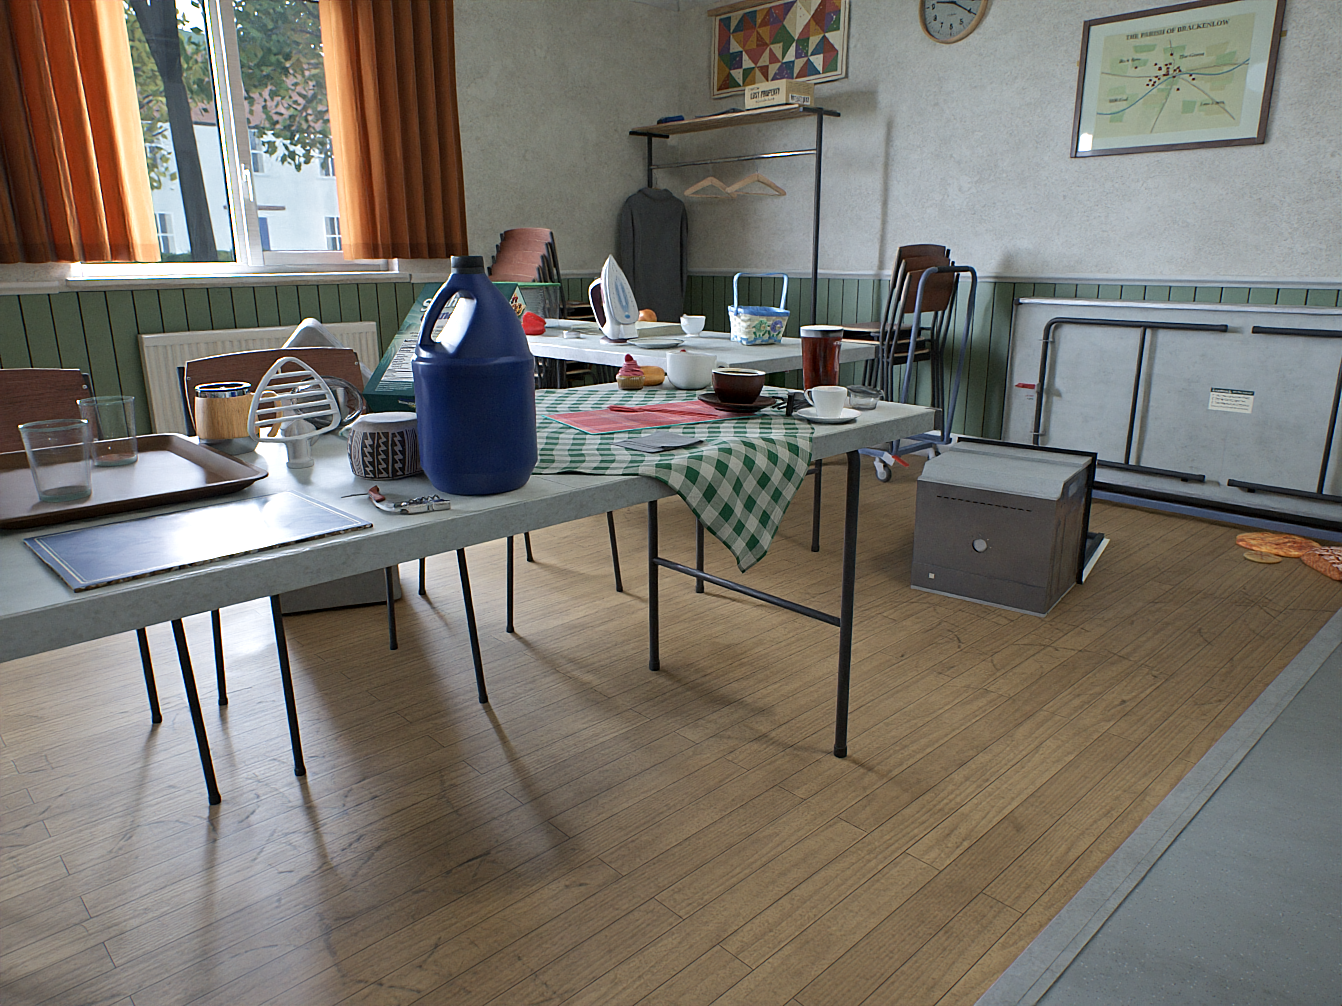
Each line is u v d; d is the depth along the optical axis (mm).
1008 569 2741
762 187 5299
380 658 2461
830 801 1813
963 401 4628
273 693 2268
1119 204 3936
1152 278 3870
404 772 1921
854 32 4691
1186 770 1915
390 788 1864
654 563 2305
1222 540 3418
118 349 3817
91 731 2092
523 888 1570
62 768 1943
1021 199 4235
